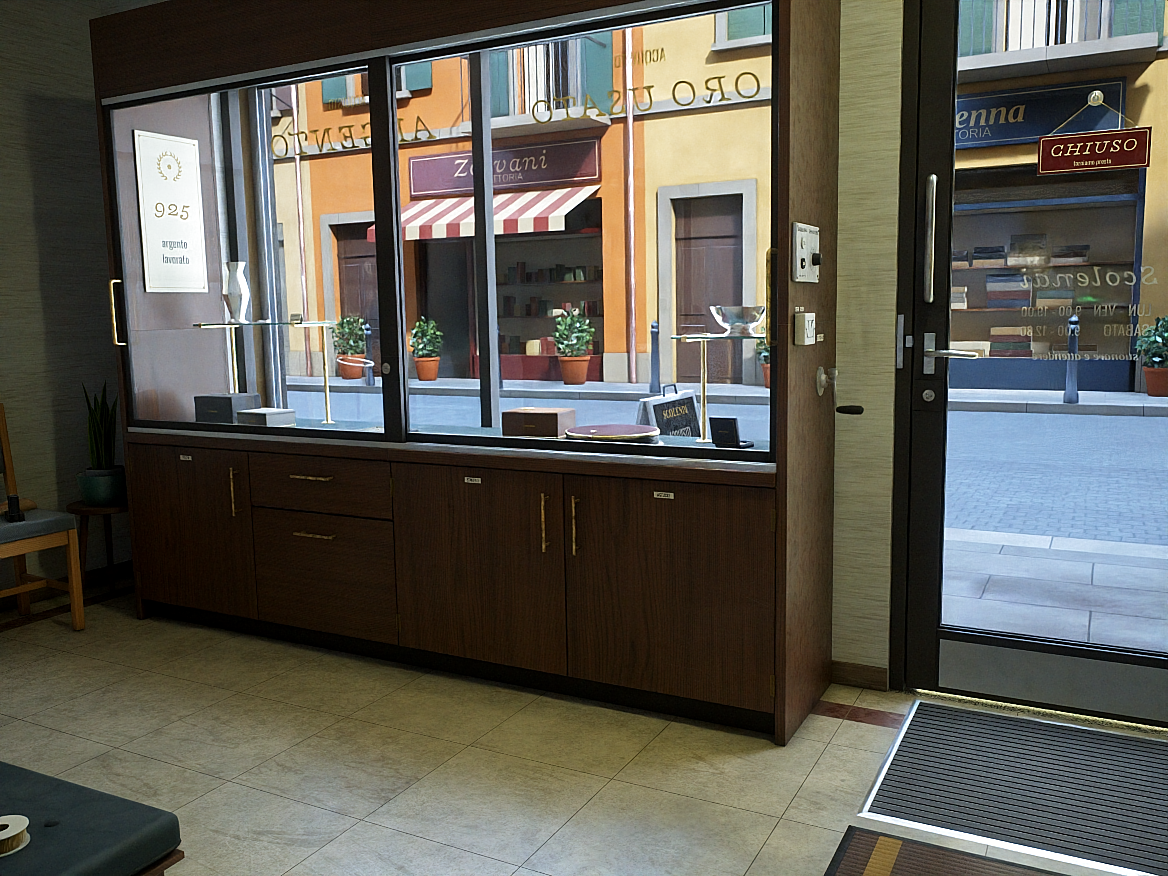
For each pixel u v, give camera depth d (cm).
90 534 440.4
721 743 270.4
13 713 300.4
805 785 245.8
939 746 265.0
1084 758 256.5
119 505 399.5
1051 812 229.8
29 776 159.4
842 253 295.0
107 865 136.1
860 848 216.1
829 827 225.8
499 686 314.6
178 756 268.8
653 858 214.5
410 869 212.0
